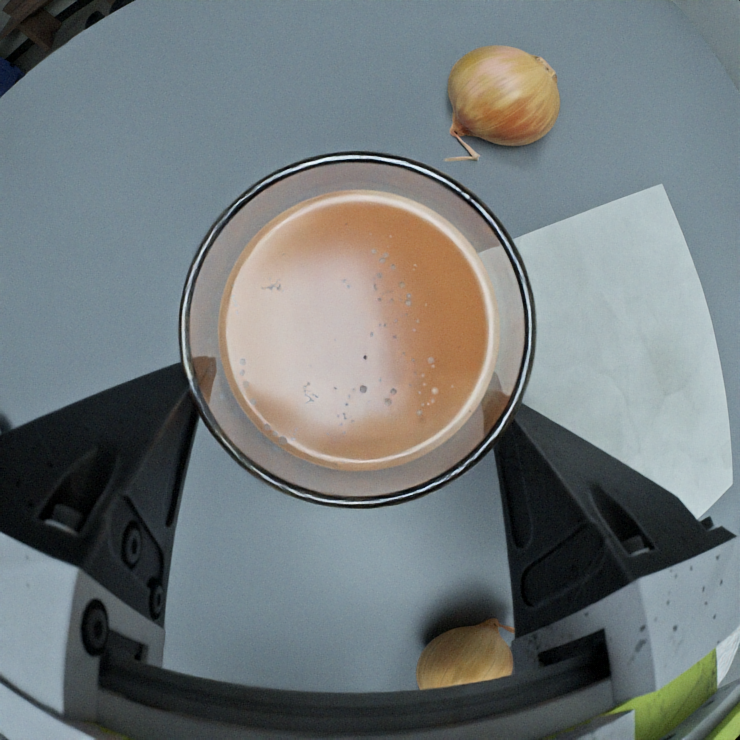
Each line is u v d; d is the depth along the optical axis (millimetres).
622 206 166
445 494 180
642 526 53
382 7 162
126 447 54
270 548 186
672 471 175
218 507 185
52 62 168
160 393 72
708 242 164
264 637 191
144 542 54
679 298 168
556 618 56
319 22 164
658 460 175
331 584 186
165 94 170
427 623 186
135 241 177
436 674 147
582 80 161
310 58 166
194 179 174
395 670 190
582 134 164
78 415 58
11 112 172
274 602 188
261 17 164
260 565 187
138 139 173
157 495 59
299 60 167
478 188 170
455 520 181
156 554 59
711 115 154
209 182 174
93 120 172
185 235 176
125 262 178
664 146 161
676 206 164
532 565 69
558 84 162
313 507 183
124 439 56
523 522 77
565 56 159
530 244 170
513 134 138
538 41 159
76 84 170
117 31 166
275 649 191
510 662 149
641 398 173
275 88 169
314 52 166
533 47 160
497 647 152
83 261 179
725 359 169
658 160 162
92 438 54
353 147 170
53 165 175
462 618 185
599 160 165
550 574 63
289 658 192
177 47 167
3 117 173
